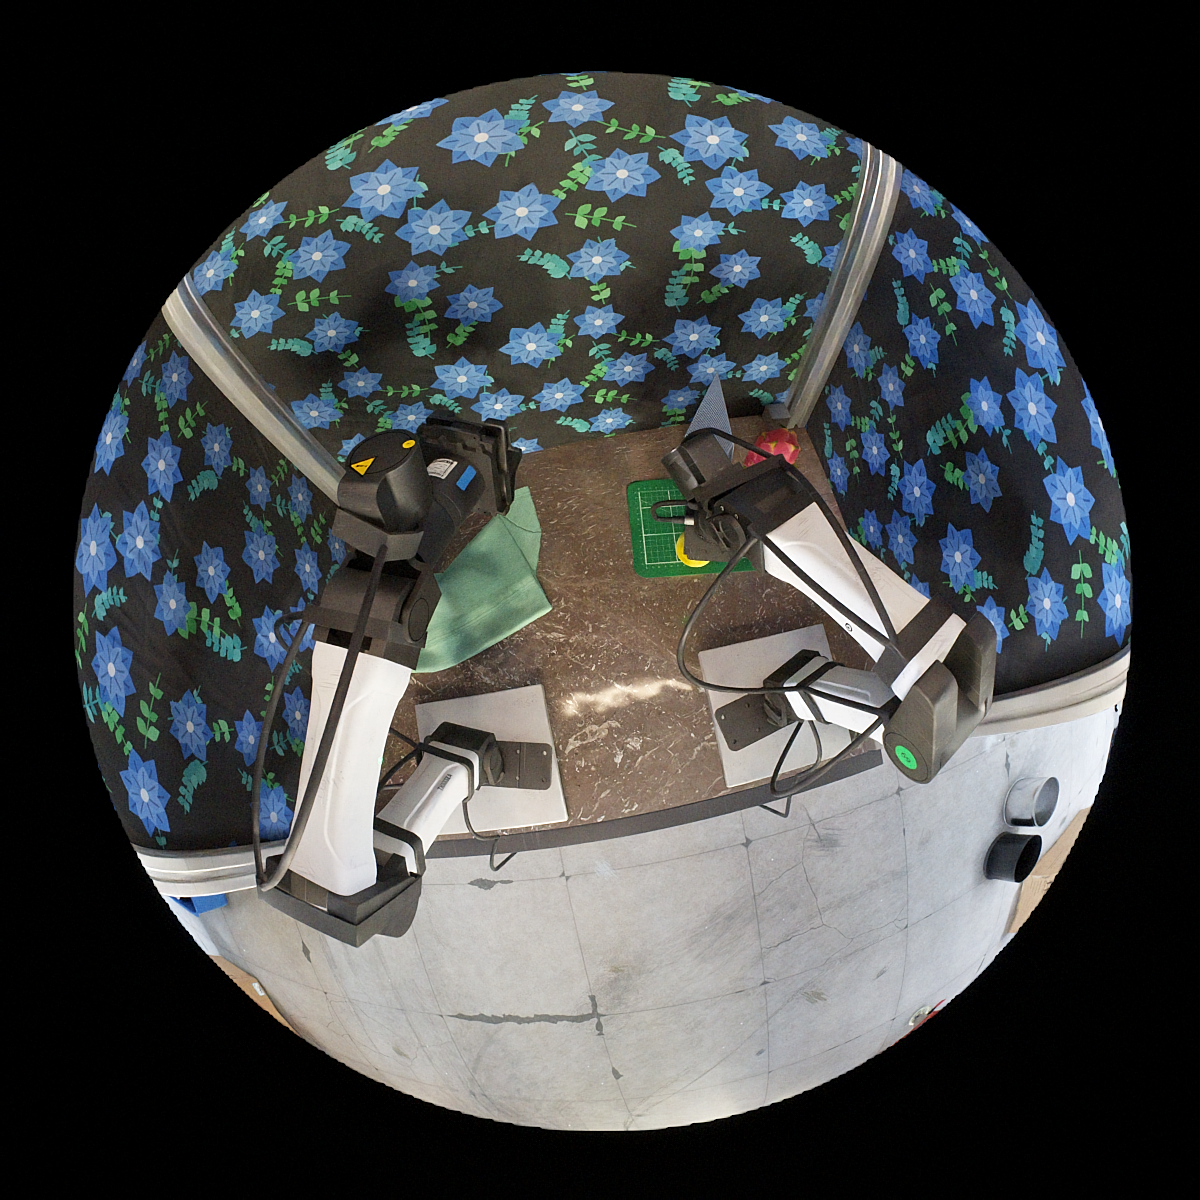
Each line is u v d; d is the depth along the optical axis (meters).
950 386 0.421
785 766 0.671
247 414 0.511
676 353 0.674
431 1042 1.117
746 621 0.754
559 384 0.702
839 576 0.344
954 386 0.414
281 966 1.189
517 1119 0.921
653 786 0.692
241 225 0.238
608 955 1.238
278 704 0.531
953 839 1.243
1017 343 0.275
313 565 0.690
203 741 0.368
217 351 0.385
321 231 0.331
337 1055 0.997
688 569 0.780
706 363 0.705
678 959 1.221
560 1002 1.187
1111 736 1.174
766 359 0.707
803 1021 1.089
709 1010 1.149
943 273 0.337
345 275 0.408
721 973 1.193
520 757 0.688
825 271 0.517
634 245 0.470
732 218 0.434
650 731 0.716
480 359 0.614
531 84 0.204
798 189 0.378
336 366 0.542
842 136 0.248
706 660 0.723
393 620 0.316
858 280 0.496
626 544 0.800
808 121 0.240
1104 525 0.222
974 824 1.246
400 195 0.329
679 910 1.272
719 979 1.186
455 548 0.816
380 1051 1.072
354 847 0.289
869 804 1.320
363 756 0.307
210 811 0.342
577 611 0.773
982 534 0.439
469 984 1.212
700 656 0.726
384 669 0.312
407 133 0.240
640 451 0.849
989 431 0.380
